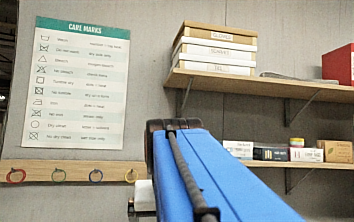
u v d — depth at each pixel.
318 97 1.154
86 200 0.948
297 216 0.112
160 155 0.197
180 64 0.864
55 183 0.930
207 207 0.103
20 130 0.924
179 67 0.865
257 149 0.995
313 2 1.304
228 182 0.146
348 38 1.327
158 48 1.083
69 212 0.930
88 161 0.947
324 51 1.286
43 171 0.908
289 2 1.271
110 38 1.035
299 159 1.009
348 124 1.268
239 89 1.053
